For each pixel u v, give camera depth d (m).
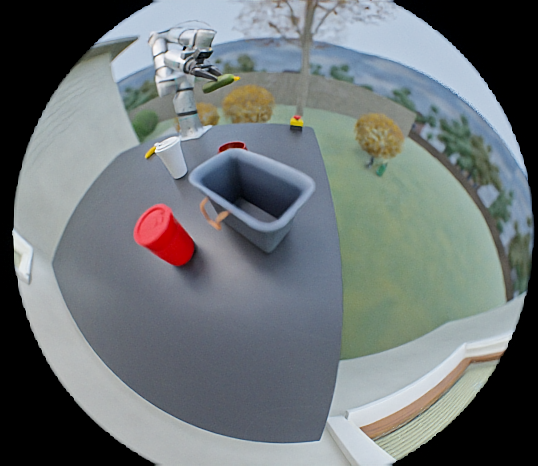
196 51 0.182
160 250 0.205
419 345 0.552
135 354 0.155
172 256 0.236
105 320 0.173
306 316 0.241
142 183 0.455
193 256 0.299
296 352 0.205
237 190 0.359
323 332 0.223
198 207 0.373
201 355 0.191
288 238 0.328
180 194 0.403
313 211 0.370
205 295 0.256
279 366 0.190
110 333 0.159
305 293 0.265
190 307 0.240
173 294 0.250
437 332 0.601
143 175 0.490
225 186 0.317
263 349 0.208
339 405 0.242
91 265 0.247
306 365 0.190
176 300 0.244
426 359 0.304
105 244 0.297
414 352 0.479
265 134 0.633
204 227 0.339
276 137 0.612
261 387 0.165
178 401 0.117
